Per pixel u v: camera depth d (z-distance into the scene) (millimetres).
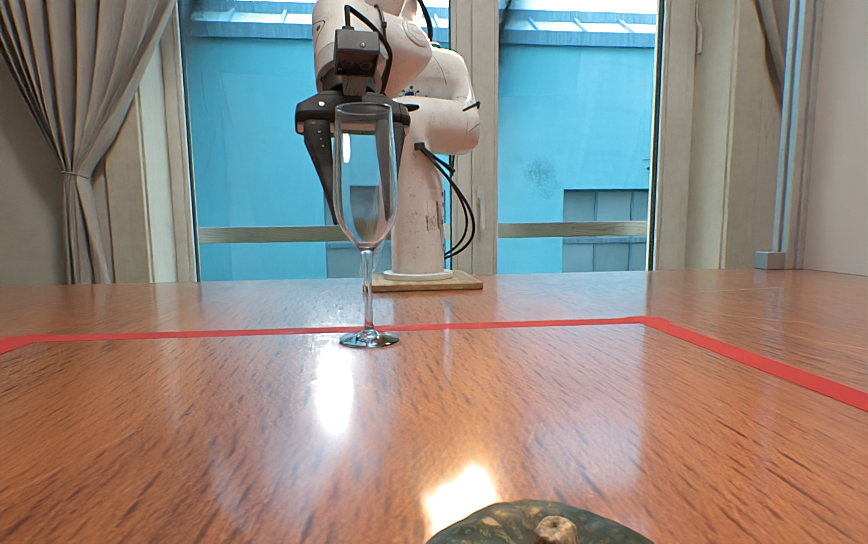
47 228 1579
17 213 1565
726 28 1774
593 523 107
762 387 332
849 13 926
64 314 637
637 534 105
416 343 463
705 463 231
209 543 179
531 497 206
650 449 246
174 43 1738
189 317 605
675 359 399
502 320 561
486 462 236
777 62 1711
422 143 812
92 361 418
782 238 1053
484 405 307
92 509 201
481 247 1917
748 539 177
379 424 281
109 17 1428
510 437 262
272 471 230
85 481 223
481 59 1833
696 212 1961
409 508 199
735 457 237
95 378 372
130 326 557
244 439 264
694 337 469
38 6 1414
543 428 273
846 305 621
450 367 387
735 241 1820
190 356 429
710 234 1885
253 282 942
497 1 1819
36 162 1553
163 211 1716
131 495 211
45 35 1435
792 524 185
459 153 895
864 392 319
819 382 339
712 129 1859
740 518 189
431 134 831
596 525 106
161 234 1694
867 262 903
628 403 307
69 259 1493
